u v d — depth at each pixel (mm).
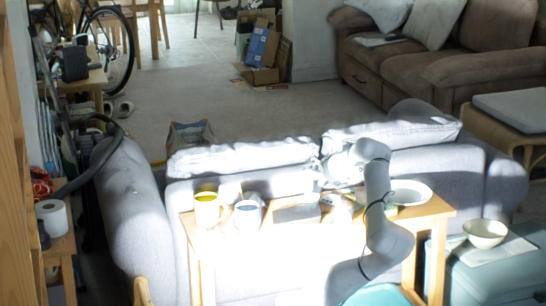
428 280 3001
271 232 2558
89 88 4946
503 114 4038
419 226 2673
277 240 2508
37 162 3167
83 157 3590
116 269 3440
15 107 2091
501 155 3141
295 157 2919
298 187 2831
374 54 5345
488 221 2939
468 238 2863
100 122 5023
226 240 2518
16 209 1572
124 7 7038
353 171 2237
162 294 2847
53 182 3137
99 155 3356
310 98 5808
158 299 2849
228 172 2867
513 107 4084
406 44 5433
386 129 2996
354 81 5772
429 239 3065
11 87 2071
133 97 5974
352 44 5672
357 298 2953
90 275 3563
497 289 2642
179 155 2824
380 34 5560
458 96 4489
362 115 5425
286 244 2557
